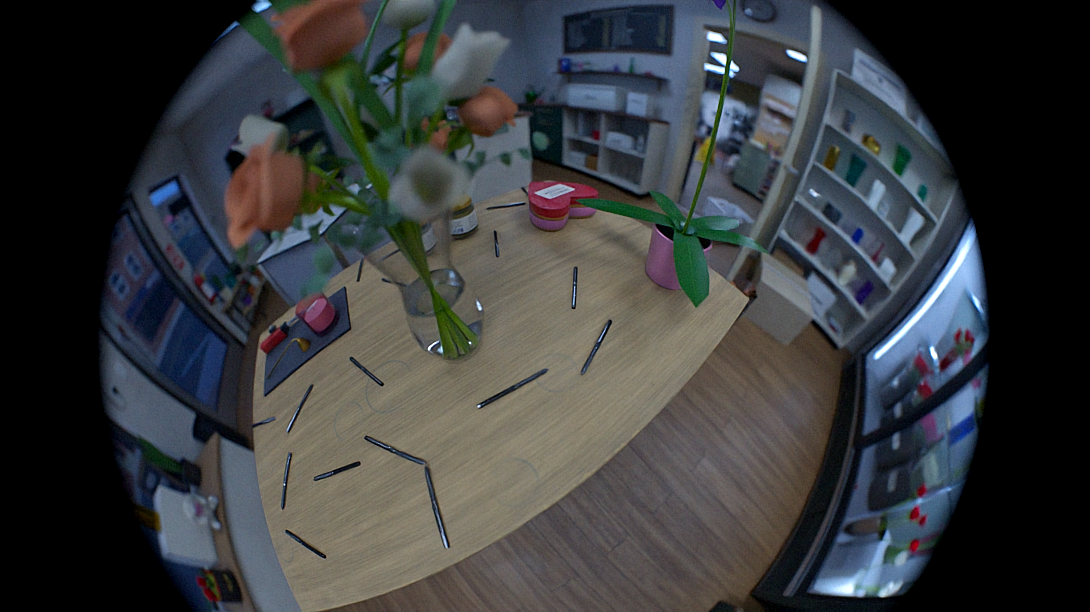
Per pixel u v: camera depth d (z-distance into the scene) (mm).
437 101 62
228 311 1184
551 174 2707
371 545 213
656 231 392
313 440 292
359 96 85
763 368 1152
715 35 1099
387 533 228
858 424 594
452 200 124
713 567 619
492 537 238
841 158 558
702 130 5042
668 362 366
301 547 180
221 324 1038
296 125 1145
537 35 1649
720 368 1174
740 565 587
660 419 1048
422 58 94
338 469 265
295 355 382
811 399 992
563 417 326
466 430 317
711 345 380
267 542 444
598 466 287
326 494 245
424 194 140
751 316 1328
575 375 360
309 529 204
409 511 250
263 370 368
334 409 327
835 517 397
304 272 592
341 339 411
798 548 457
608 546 753
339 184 146
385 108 100
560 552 751
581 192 564
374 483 267
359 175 2208
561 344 391
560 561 728
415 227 215
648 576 654
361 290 490
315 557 178
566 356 378
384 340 405
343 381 358
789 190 1138
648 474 913
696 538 719
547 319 419
